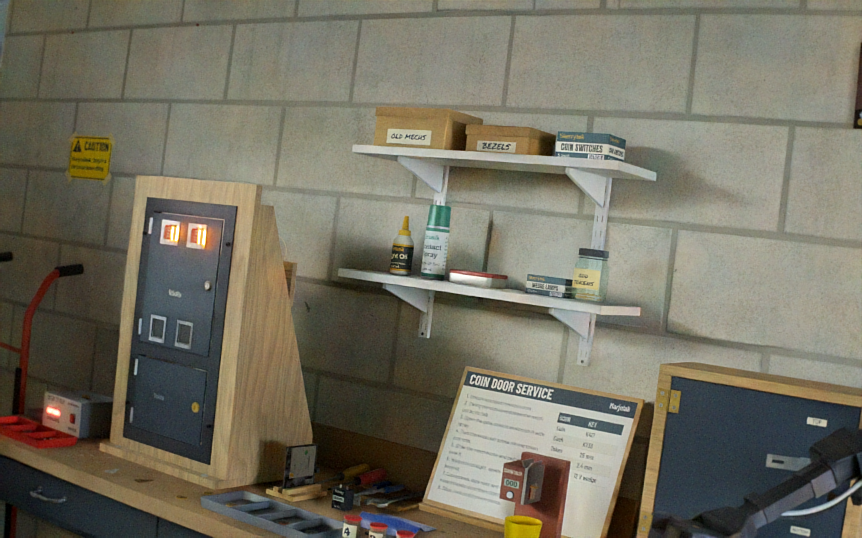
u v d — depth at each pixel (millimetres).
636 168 2188
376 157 2706
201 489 2335
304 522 2116
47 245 3451
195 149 3074
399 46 2683
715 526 1394
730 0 2205
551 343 2411
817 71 2098
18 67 3602
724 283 2192
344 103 2775
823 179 2084
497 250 2498
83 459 2454
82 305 3333
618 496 2293
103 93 3326
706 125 2228
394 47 2691
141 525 2273
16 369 3010
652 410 2267
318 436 2747
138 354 2544
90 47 3378
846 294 2050
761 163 2158
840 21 2074
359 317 2715
